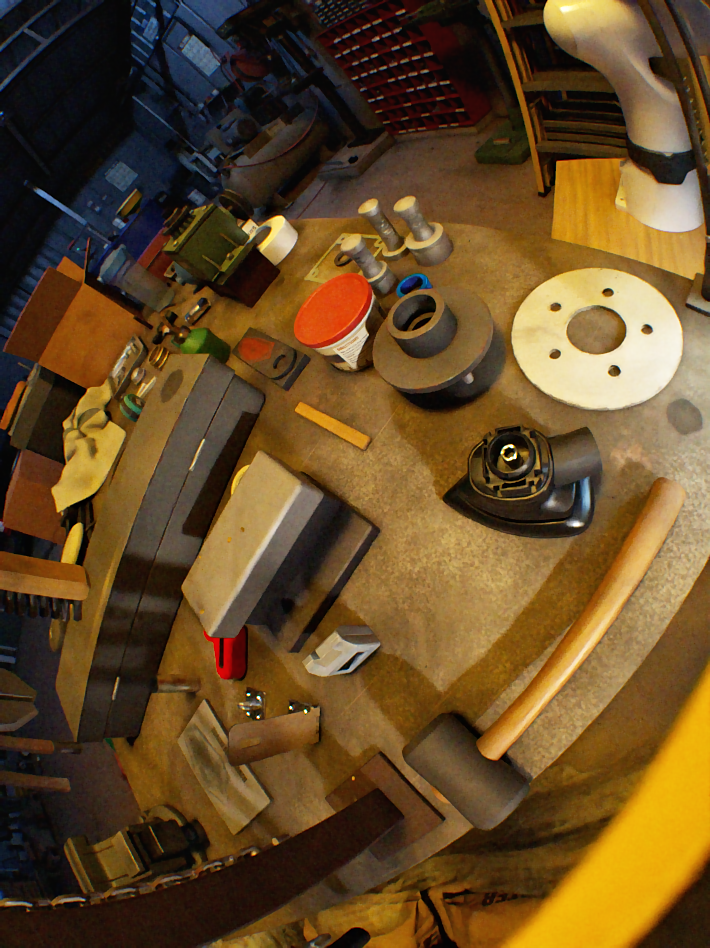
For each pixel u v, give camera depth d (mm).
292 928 661
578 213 496
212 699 464
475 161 1795
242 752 273
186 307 1029
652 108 236
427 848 255
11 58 951
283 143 2522
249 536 355
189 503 545
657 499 250
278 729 315
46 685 2849
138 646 514
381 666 358
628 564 247
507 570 327
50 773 2430
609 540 284
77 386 1333
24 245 4456
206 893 120
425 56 1406
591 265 369
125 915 77
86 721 445
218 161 2517
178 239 645
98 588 493
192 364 531
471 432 393
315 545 427
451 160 1923
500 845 717
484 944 343
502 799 209
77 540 638
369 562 408
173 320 1033
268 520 348
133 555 487
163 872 308
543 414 355
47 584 222
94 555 535
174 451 506
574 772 732
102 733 469
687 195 327
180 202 5761
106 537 523
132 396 859
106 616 464
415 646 348
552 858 521
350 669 365
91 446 1023
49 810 2331
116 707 490
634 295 323
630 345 314
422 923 476
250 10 1242
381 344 429
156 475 492
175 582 552
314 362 575
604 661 252
